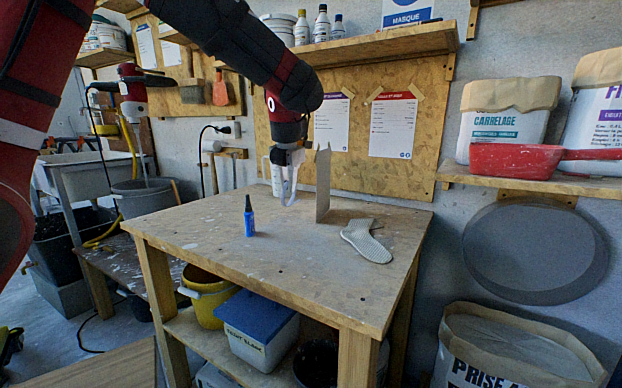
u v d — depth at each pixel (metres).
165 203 1.378
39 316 1.477
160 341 0.893
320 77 0.928
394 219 0.779
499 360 0.616
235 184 1.237
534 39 0.628
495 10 0.651
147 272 0.795
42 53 0.381
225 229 0.707
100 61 1.595
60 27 0.394
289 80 0.447
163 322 0.847
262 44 0.401
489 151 0.506
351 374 0.448
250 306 0.707
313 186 1.083
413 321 1.003
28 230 0.306
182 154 1.511
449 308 0.783
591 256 0.621
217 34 0.366
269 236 0.662
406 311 0.921
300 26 0.763
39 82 0.383
